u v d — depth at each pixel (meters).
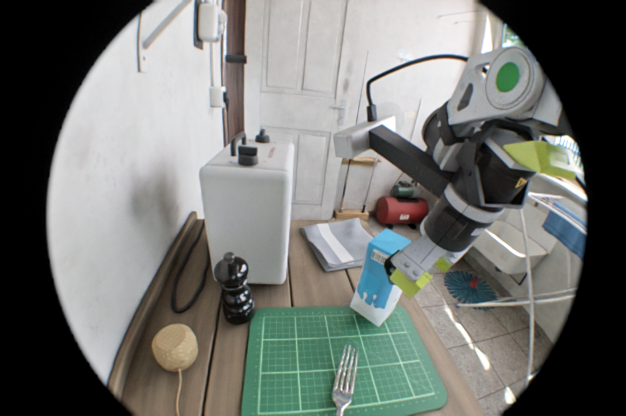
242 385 0.277
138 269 0.342
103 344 0.238
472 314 1.444
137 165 0.336
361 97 1.895
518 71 0.121
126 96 0.289
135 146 0.327
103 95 0.237
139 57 0.298
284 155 0.402
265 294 0.415
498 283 1.640
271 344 0.330
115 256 0.283
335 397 0.269
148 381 0.258
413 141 2.164
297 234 0.594
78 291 0.207
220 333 0.338
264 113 1.707
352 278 0.474
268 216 0.349
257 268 0.398
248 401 0.259
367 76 1.819
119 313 0.283
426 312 1.438
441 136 0.207
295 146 1.861
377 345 0.346
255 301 0.399
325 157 1.929
